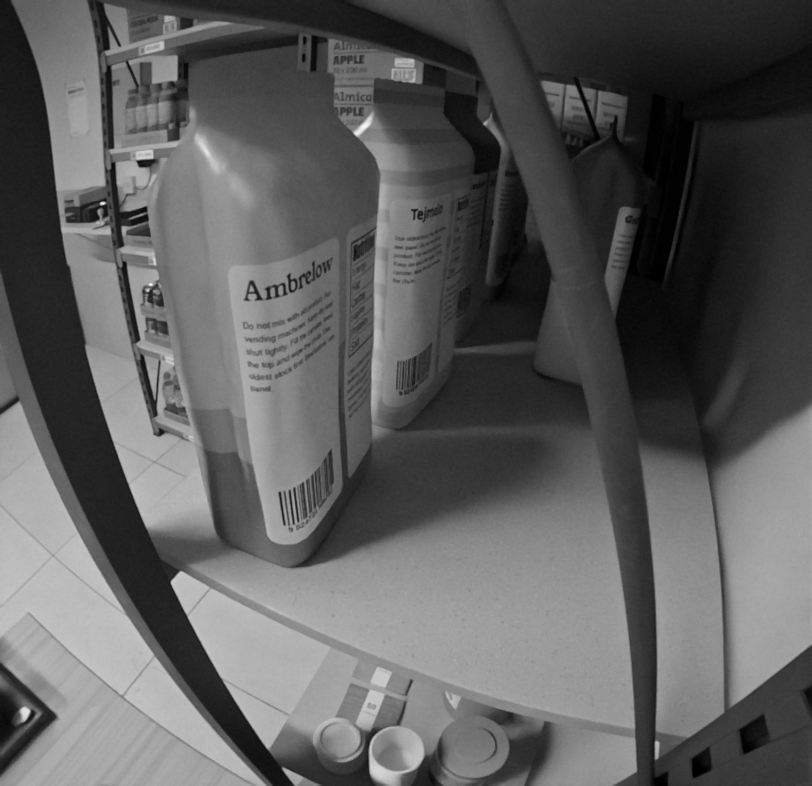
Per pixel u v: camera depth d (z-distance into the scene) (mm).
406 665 265
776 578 253
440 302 442
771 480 309
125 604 317
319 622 286
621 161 406
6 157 151
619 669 259
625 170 408
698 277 684
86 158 2091
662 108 1127
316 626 283
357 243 274
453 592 311
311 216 217
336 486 336
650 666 152
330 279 255
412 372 430
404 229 354
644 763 193
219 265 206
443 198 374
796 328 312
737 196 506
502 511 377
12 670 390
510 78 82
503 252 703
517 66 81
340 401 313
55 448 222
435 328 450
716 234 601
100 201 1986
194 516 350
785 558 250
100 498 262
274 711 1174
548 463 429
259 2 259
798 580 225
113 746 350
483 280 647
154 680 1184
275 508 285
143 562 310
